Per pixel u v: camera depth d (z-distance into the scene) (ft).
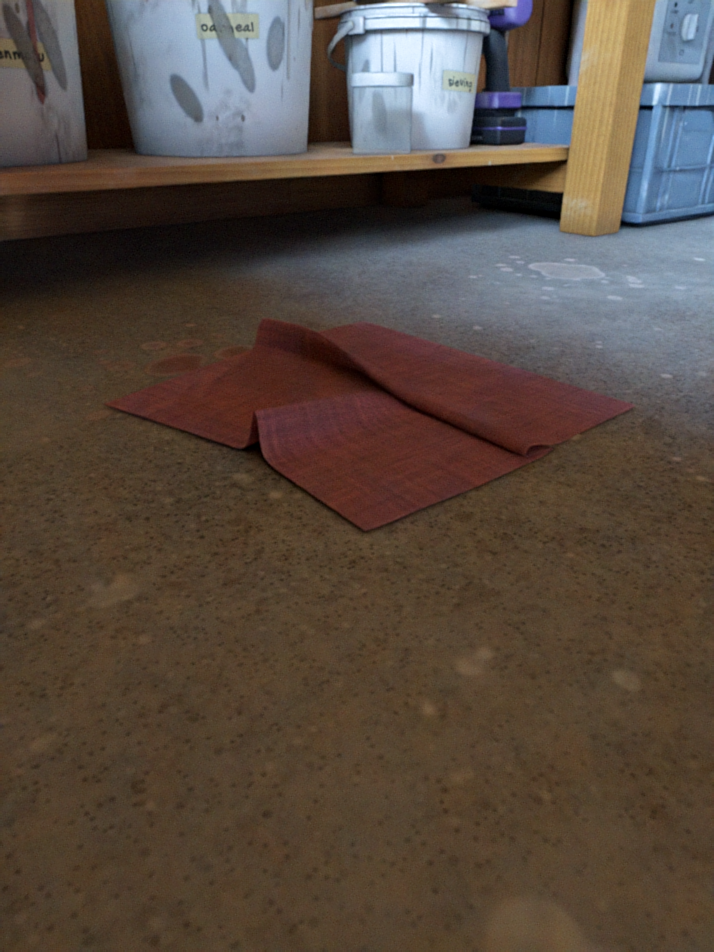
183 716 0.779
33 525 1.136
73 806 0.678
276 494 1.225
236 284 2.697
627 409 1.562
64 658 0.861
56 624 0.918
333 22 4.333
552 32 5.480
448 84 3.276
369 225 4.067
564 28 5.543
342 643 0.885
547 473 1.299
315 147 3.597
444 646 0.881
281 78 2.841
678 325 2.189
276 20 2.724
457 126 3.414
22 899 0.598
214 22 2.622
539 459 1.351
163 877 0.616
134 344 2.009
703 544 1.087
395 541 1.094
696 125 4.411
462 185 5.409
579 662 0.855
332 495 1.210
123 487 1.250
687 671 0.842
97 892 0.604
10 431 1.467
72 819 0.666
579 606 0.952
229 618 0.929
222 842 0.645
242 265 3.025
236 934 0.573
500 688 0.817
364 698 0.803
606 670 0.843
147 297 2.510
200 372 1.774
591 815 0.670
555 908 0.591
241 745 0.743
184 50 2.668
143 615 0.934
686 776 0.709
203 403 1.587
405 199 4.749
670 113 3.788
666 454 1.371
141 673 0.838
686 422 1.511
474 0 3.264
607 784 0.701
